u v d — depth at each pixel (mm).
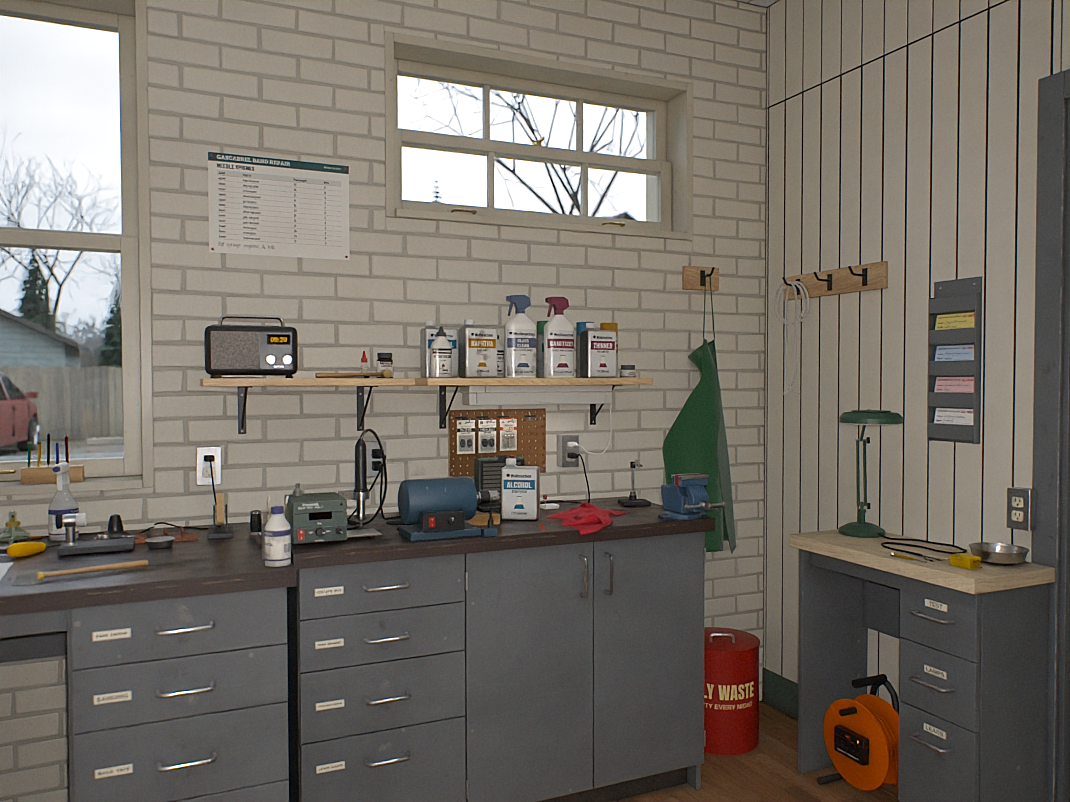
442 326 2841
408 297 2787
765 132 3377
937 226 2642
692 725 2657
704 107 3252
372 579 2222
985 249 2491
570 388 2824
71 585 1785
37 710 2373
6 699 2343
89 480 2441
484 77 3025
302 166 2634
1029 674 2282
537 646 2426
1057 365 2278
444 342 2665
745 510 3382
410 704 2274
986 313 2490
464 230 2863
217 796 1905
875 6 2857
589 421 3079
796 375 3236
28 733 2367
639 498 3178
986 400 2493
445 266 2837
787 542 3294
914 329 2728
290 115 2619
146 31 2445
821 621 2824
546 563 2432
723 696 2936
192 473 2527
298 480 2655
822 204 3098
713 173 3281
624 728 2554
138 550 2152
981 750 2210
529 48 2948
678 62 3199
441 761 2314
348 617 2199
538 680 2430
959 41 2563
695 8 3226
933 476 2668
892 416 2466
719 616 3344
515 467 2599
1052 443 2293
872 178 2880
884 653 2858
